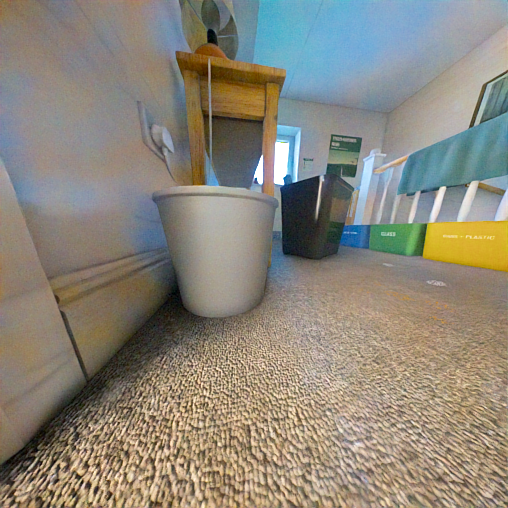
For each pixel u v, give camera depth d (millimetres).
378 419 107
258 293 260
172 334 192
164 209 190
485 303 278
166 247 302
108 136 176
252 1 418
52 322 106
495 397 122
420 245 750
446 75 1372
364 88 1567
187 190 160
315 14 1029
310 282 381
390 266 552
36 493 77
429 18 1045
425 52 1245
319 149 1879
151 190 264
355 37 1151
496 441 97
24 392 92
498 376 139
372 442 96
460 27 1090
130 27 217
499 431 101
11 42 100
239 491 78
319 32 1123
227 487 79
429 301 283
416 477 82
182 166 423
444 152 787
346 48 1221
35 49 112
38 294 99
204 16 379
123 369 144
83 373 130
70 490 77
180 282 230
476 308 260
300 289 337
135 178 222
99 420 106
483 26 1084
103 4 172
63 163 129
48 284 104
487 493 77
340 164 1959
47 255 117
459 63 1292
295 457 89
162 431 100
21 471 83
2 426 84
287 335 191
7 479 81
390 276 435
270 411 112
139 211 230
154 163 275
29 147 108
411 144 1653
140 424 104
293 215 683
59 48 127
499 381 135
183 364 150
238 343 177
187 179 466
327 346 174
